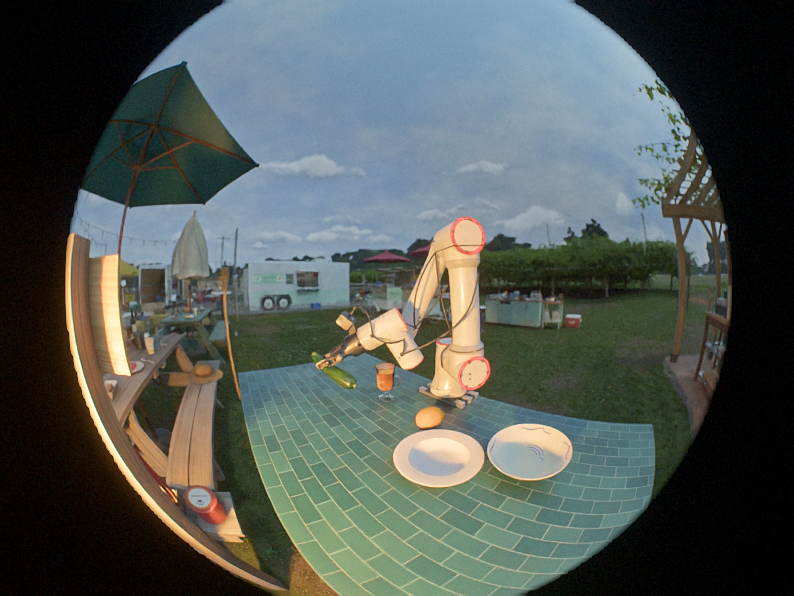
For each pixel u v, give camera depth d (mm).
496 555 121
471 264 639
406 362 665
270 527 464
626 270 5066
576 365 2447
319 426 600
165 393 1281
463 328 655
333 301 11722
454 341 684
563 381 2106
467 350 644
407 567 128
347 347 652
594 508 117
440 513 271
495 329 5475
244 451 1052
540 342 3857
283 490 296
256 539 325
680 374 801
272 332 5007
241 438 1190
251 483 762
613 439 298
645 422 704
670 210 1206
